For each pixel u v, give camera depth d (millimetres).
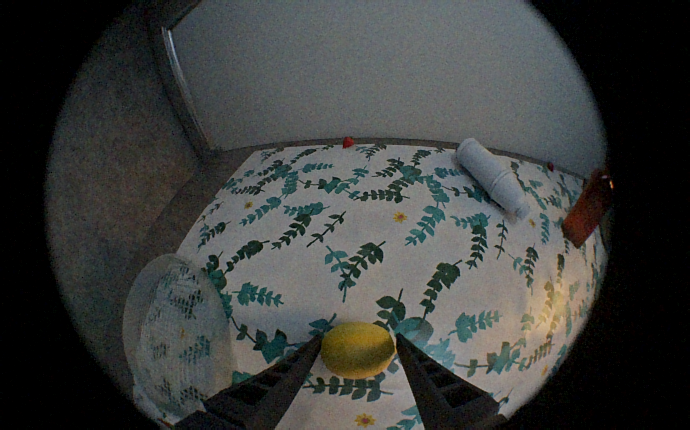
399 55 272
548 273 102
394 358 126
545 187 205
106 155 314
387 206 277
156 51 350
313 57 320
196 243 290
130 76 293
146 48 285
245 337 162
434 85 297
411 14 186
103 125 250
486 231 200
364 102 383
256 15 234
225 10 207
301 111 440
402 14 193
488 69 205
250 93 419
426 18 181
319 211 296
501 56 158
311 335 161
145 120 498
